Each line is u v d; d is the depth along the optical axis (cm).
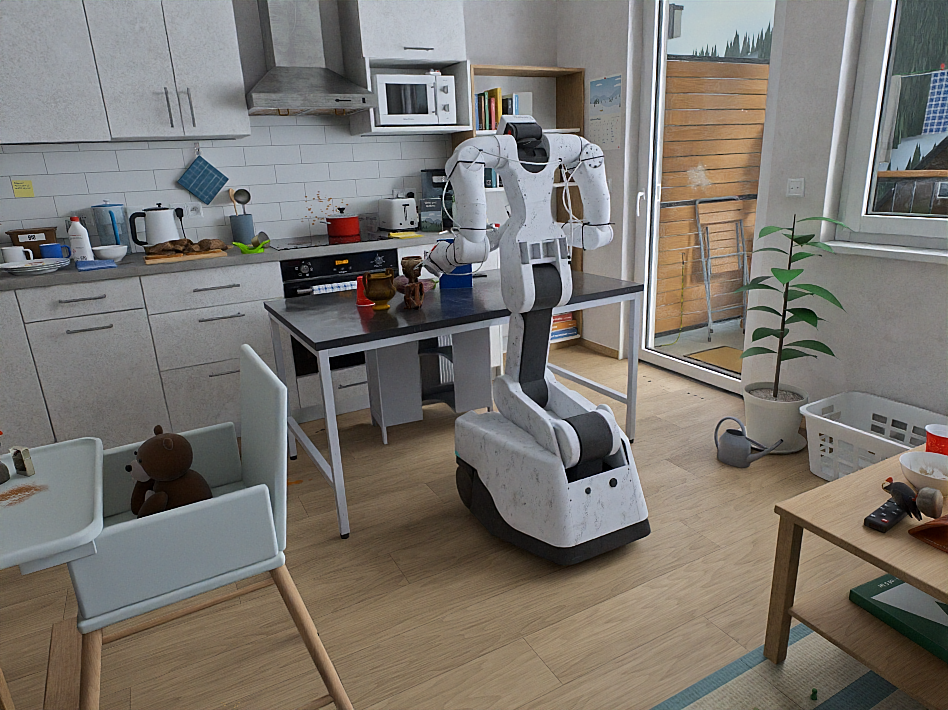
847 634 144.1
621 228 378.2
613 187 377.9
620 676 157.1
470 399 305.5
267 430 116.2
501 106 363.4
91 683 102.4
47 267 255.9
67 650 126.8
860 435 225.7
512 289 205.5
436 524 227.4
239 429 310.3
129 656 171.4
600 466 202.5
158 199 315.1
